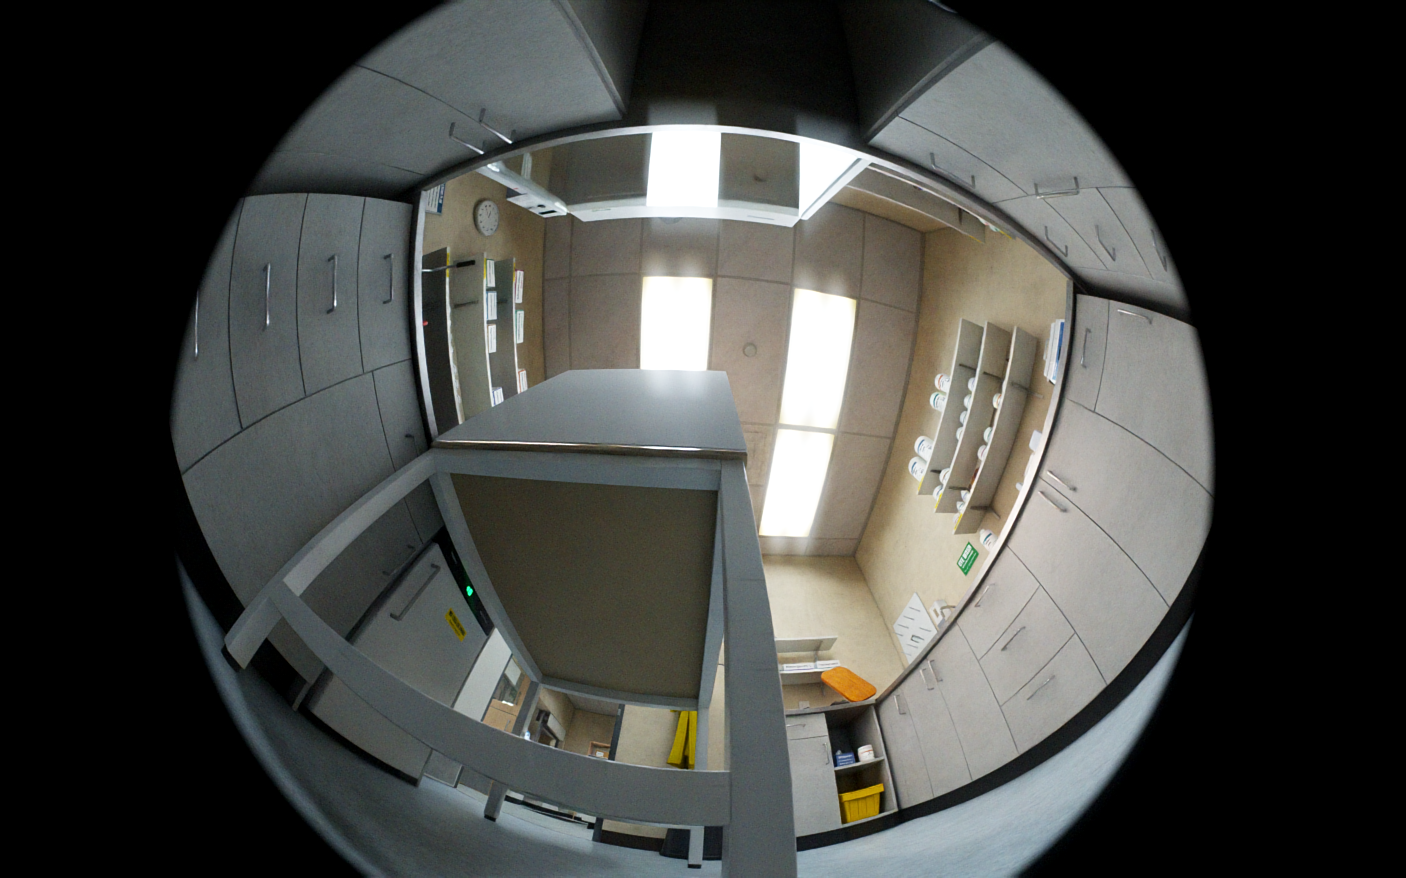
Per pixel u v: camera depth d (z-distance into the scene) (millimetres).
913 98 188
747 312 2370
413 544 725
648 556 808
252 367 160
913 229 1849
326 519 405
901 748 1050
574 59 190
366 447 541
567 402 1022
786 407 2689
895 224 1869
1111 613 261
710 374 1517
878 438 2750
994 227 883
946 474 1738
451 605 880
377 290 470
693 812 137
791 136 425
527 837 473
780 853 100
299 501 324
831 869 283
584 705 5841
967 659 886
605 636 993
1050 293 789
